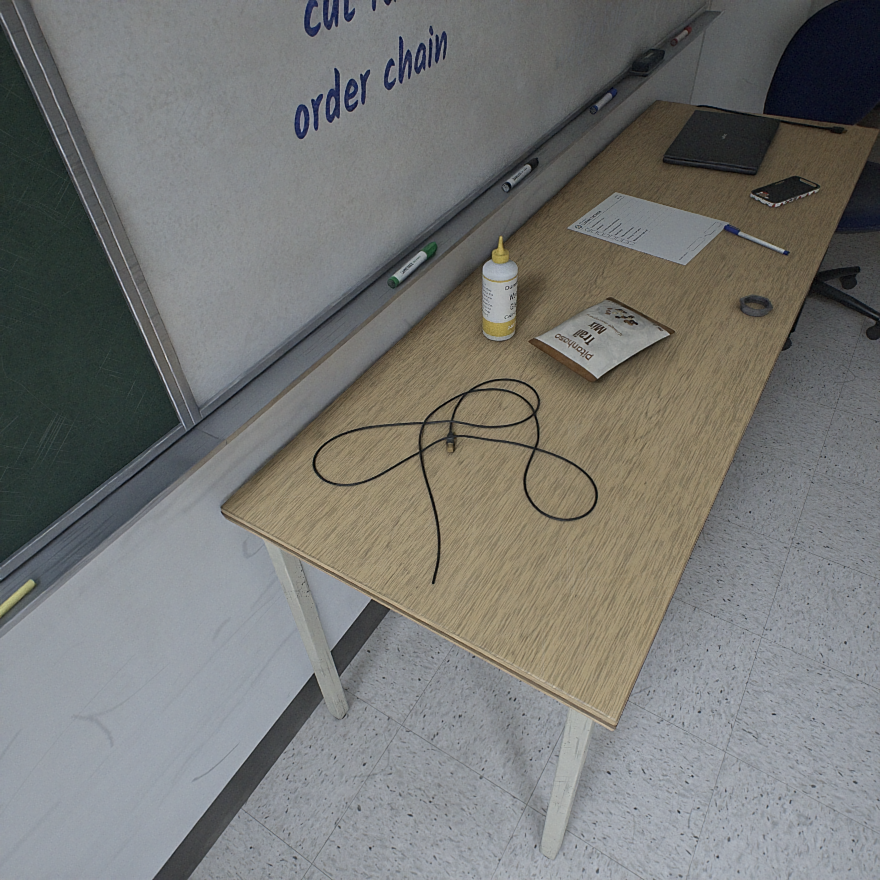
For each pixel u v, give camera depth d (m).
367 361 1.197
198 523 0.965
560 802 1.046
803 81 2.133
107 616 0.879
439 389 1.120
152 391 0.793
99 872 1.059
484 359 1.172
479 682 1.526
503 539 0.895
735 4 2.178
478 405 1.087
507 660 0.773
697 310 1.245
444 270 1.320
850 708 1.451
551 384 1.116
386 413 1.084
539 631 0.797
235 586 1.096
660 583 0.836
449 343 1.210
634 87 1.663
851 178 1.590
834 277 2.459
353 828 1.328
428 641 1.604
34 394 0.670
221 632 1.108
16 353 0.641
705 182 1.615
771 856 1.265
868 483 1.887
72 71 0.597
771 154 1.707
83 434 0.734
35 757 0.861
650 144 1.790
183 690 1.076
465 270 1.397
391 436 1.045
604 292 1.303
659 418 1.046
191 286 0.788
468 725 1.459
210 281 0.810
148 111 0.669
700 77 2.356
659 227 1.471
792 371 2.241
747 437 2.035
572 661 0.769
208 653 1.098
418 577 0.859
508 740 1.433
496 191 1.313
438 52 1.036
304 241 0.926
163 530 0.910
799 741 1.407
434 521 0.922
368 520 0.929
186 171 0.729
